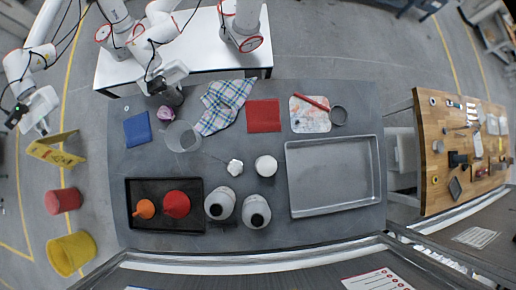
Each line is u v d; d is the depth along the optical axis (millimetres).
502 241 363
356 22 1708
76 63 1698
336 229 811
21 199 1663
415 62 1701
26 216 1659
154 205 810
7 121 268
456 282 337
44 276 1641
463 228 662
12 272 1631
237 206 814
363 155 817
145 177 786
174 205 745
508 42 980
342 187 814
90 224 1663
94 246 1626
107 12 575
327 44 1700
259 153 818
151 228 802
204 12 937
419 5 1392
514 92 1714
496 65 1720
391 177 1455
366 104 823
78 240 1453
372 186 814
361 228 811
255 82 824
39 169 1673
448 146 820
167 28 548
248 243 810
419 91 825
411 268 551
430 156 818
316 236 811
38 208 1663
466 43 1719
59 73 1697
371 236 870
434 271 452
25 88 310
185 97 822
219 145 818
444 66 1704
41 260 1646
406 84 1695
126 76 929
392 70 1697
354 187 814
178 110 821
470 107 826
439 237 690
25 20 1358
